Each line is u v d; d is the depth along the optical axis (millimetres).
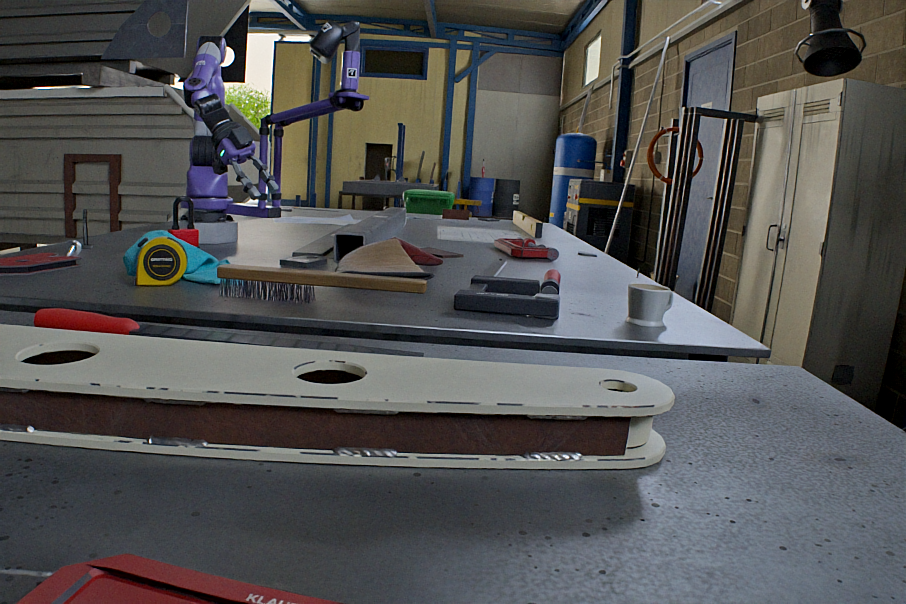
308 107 1168
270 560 277
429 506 339
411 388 394
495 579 277
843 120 2549
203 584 217
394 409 373
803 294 2850
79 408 361
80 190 3412
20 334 436
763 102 3312
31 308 781
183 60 4045
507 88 14375
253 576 264
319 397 368
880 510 345
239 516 311
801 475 394
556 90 14365
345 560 283
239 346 454
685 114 3499
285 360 430
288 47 14226
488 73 14303
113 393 356
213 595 211
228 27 4226
